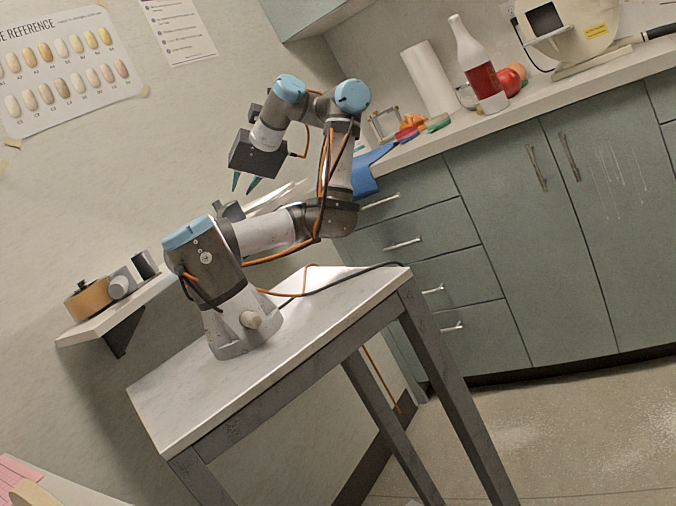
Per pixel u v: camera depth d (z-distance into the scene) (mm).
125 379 1088
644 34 1174
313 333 708
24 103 1032
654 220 1190
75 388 991
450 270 1582
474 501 1319
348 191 893
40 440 896
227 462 1231
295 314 820
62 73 1124
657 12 1388
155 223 1254
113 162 1197
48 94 1086
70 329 986
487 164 1368
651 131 1099
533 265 1432
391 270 789
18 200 987
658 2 1370
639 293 1295
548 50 1318
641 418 1242
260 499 1272
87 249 1095
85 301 947
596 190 1242
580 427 1359
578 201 1281
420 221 1556
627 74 1053
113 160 1198
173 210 1305
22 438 868
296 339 718
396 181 1534
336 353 702
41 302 981
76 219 1089
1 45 1001
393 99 2041
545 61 1675
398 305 755
